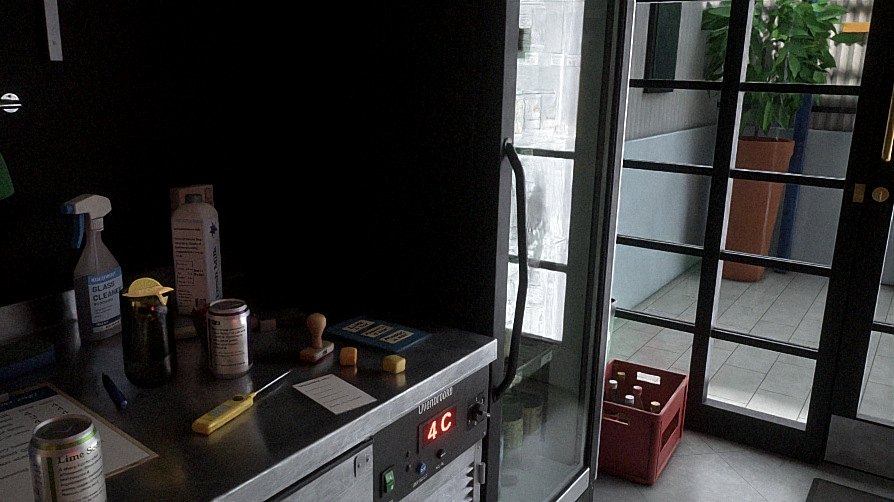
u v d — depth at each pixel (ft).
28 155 4.226
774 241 17.416
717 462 8.772
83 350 4.059
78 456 2.398
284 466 3.000
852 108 16.040
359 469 3.421
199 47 5.057
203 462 2.960
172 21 4.854
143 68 4.735
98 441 2.477
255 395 3.513
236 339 3.672
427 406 3.937
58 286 4.497
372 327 4.457
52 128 4.315
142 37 4.695
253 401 3.499
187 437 3.153
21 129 4.172
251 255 5.747
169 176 5.022
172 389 3.606
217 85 5.230
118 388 3.604
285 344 4.211
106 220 4.690
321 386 3.664
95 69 4.473
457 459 4.374
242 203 5.590
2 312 4.149
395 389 3.663
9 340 4.177
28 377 3.703
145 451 3.014
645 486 8.233
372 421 3.458
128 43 4.623
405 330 4.419
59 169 4.388
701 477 8.441
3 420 3.234
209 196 5.178
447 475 4.305
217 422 3.206
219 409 3.296
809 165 16.677
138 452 2.998
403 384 3.722
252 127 5.553
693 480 8.376
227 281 5.380
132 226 4.849
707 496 8.067
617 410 8.220
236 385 3.667
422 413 3.906
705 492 8.143
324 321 3.980
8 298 4.261
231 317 3.640
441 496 4.352
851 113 16.070
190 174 5.160
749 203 15.790
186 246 4.507
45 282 4.426
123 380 3.694
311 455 3.130
